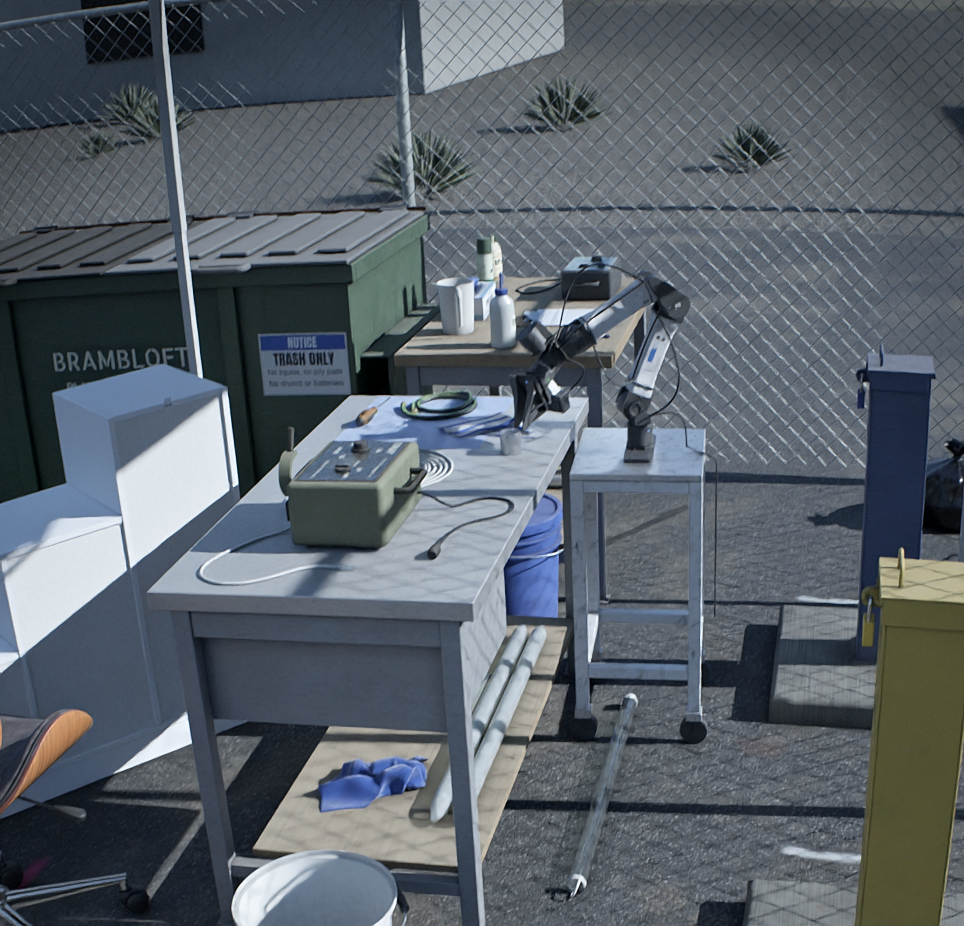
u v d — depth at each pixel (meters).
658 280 3.285
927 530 4.908
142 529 3.527
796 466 5.512
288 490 2.830
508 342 4.194
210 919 3.157
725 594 4.499
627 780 3.575
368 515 2.821
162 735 3.775
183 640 2.806
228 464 3.610
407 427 3.563
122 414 3.371
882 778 2.487
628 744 3.726
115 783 3.681
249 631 2.772
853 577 4.578
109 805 3.589
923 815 2.505
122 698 3.668
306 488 2.820
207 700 2.892
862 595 2.405
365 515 2.822
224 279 4.451
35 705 3.507
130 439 3.414
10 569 3.342
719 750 3.678
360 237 4.570
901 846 2.544
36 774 2.677
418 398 3.739
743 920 2.973
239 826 3.478
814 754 3.640
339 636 2.736
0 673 3.424
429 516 3.017
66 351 4.713
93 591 3.505
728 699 3.909
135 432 3.416
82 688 3.584
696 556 3.456
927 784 2.474
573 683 4.029
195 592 2.740
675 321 3.350
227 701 2.906
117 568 3.523
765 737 3.724
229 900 3.106
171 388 3.541
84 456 3.555
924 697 2.396
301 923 2.902
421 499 3.109
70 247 4.983
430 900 3.183
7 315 4.663
